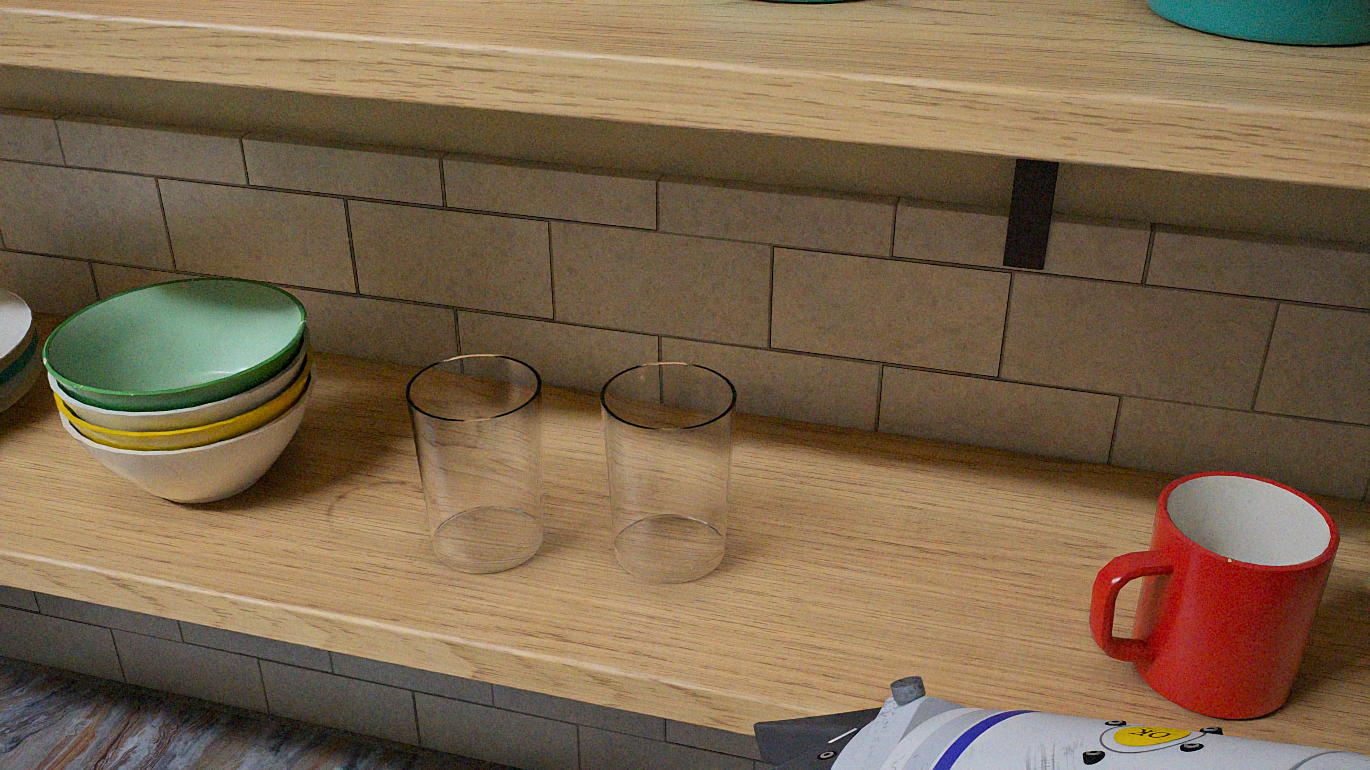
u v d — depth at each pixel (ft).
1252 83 1.601
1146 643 2.179
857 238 2.703
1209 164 1.572
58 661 4.115
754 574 2.466
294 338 2.569
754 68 1.671
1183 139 1.567
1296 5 1.707
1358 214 2.459
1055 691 2.195
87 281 3.328
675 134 2.755
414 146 2.939
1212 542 2.260
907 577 2.458
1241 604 2.016
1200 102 1.545
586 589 2.429
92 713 3.950
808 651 2.282
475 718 3.717
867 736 1.466
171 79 1.915
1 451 2.839
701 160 2.767
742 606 2.386
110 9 1.920
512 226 2.912
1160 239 2.533
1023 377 2.751
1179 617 2.091
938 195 2.663
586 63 1.727
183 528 2.596
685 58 1.698
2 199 3.275
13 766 3.767
